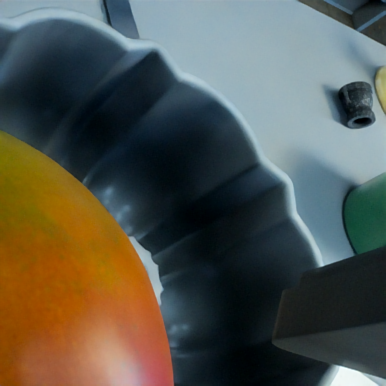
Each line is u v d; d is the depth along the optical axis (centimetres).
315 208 56.7
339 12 228.1
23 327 18.8
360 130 65.4
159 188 42.7
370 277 5.6
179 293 42.8
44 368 18.7
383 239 55.5
